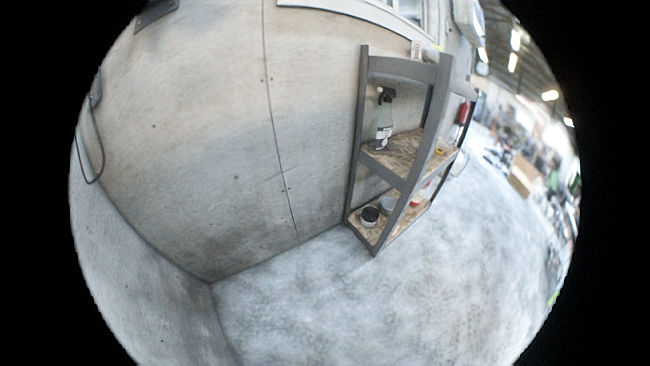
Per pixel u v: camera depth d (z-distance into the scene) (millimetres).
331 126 556
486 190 1285
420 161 414
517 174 1200
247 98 344
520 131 2583
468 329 392
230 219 541
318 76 408
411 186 479
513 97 2326
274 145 480
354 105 549
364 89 476
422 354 387
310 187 691
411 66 297
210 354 268
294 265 843
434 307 586
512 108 2650
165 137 254
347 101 522
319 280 780
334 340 531
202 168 376
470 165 1680
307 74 387
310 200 744
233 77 286
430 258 825
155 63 122
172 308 279
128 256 185
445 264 773
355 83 487
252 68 298
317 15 262
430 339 444
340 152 664
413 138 766
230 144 393
